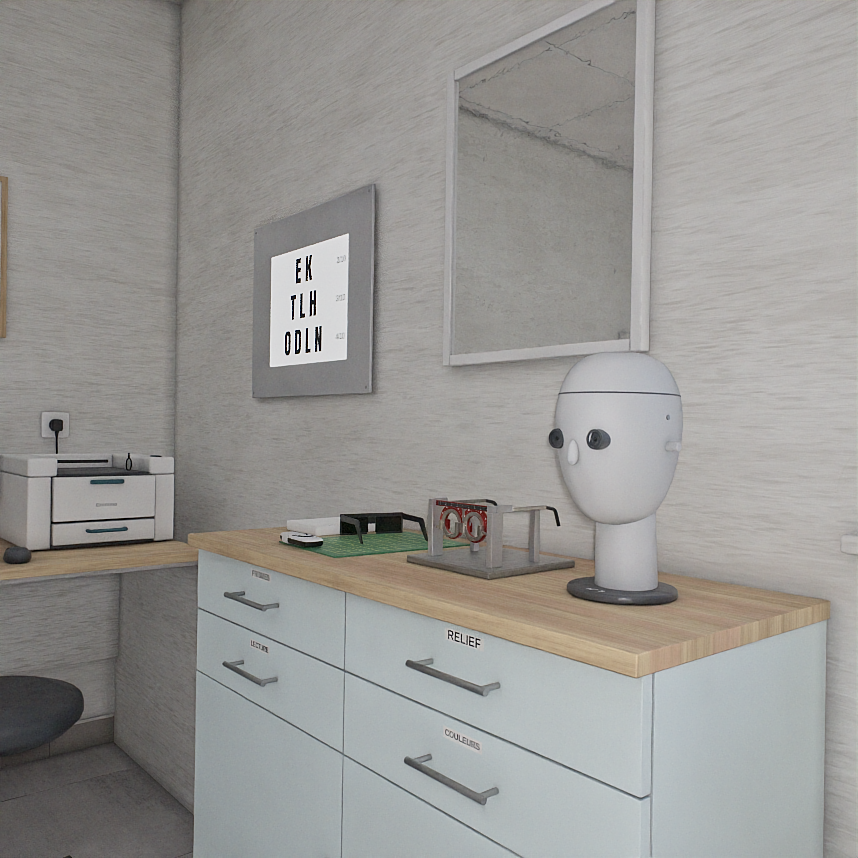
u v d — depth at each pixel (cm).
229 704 154.6
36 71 255.8
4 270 249.1
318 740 130.3
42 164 257.2
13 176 251.9
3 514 232.3
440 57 175.0
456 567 124.8
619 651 82.2
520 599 106.1
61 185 260.9
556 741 91.2
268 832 142.3
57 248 260.4
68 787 238.4
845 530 108.7
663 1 131.6
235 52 251.6
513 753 96.4
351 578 119.7
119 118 272.6
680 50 129.1
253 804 146.7
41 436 257.8
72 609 260.9
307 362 212.0
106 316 270.6
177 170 285.8
